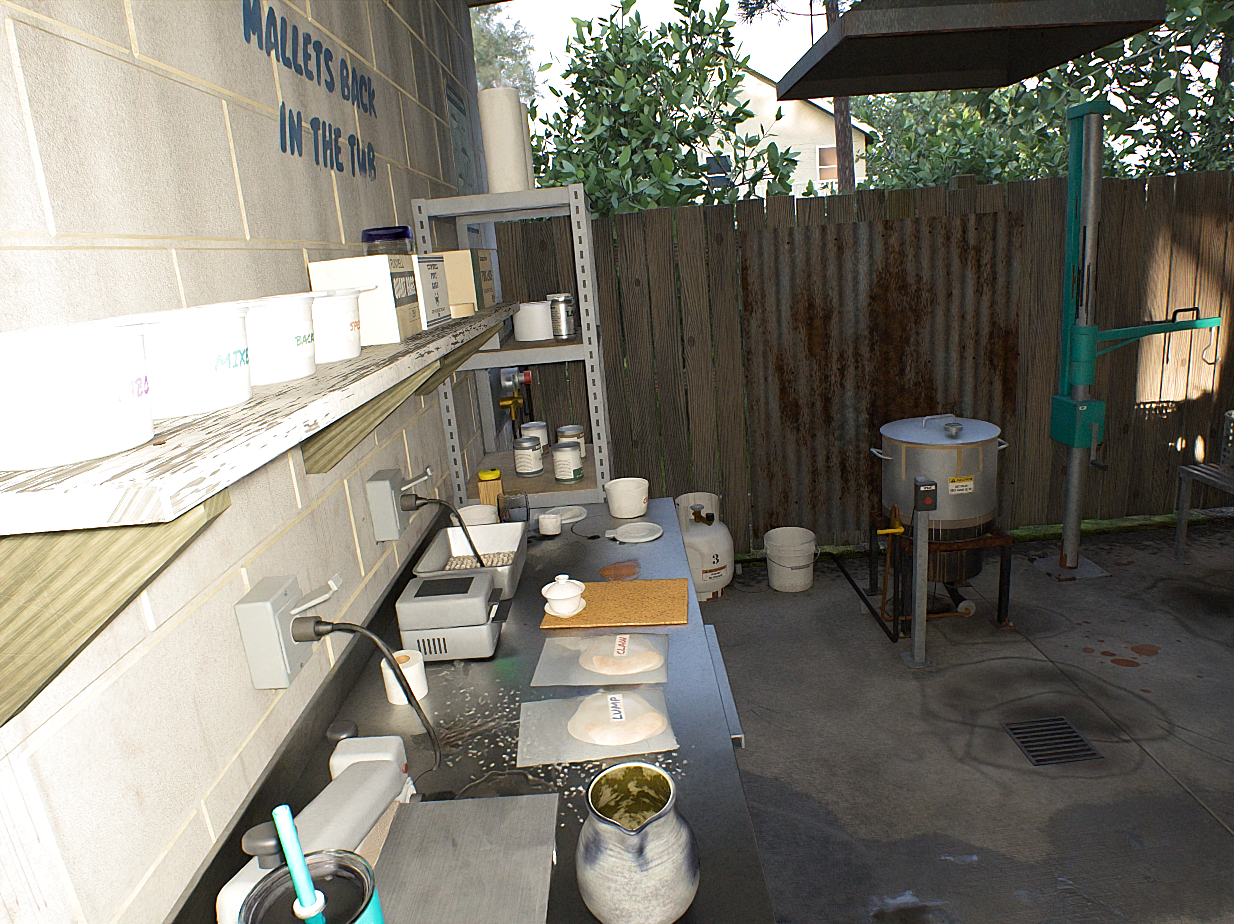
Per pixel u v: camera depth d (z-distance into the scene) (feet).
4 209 2.046
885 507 10.248
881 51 9.843
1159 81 22.639
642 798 2.702
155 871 2.448
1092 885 5.869
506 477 7.826
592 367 6.878
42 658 1.680
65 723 2.126
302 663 3.352
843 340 11.884
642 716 3.588
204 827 2.776
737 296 11.722
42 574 1.627
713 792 3.140
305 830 2.244
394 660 3.308
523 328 7.517
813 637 10.168
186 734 2.709
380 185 5.683
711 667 4.096
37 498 1.299
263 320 2.365
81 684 2.207
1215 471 10.674
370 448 5.018
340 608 4.303
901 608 9.969
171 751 2.610
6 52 2.091
